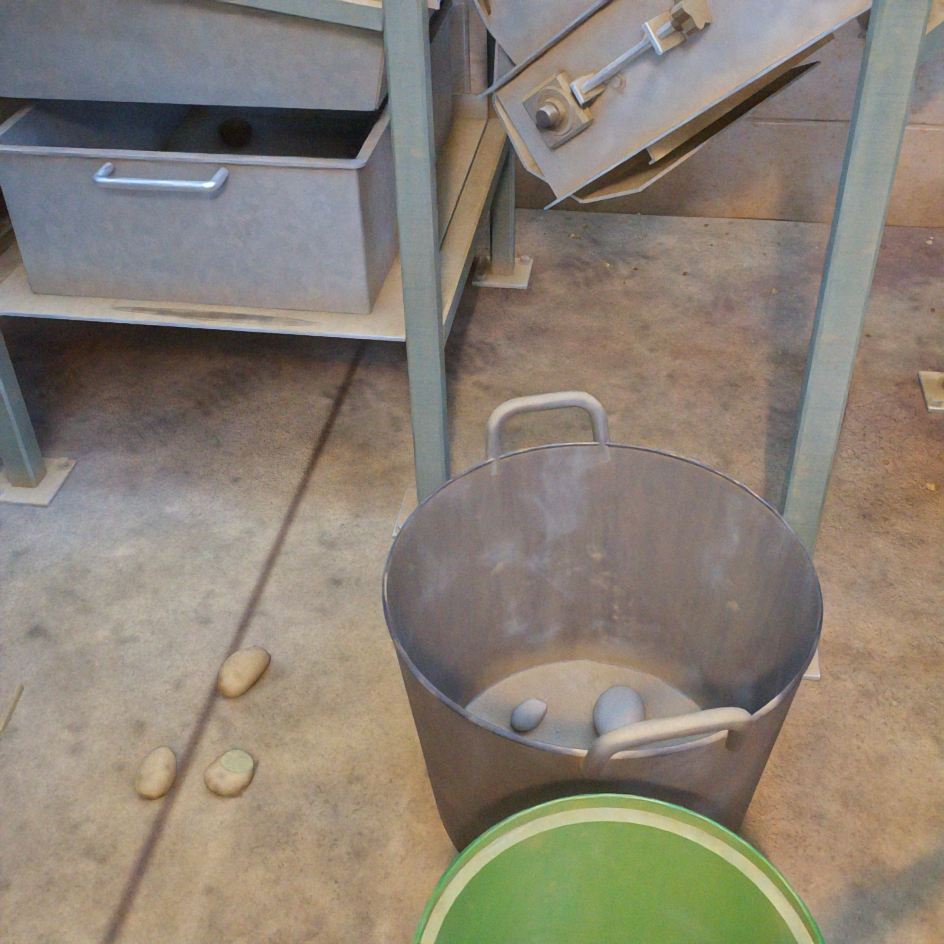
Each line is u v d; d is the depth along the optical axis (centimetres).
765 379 181.0
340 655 138.1
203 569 150.4
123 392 182.7
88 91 133.8
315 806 121.5
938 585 144.7
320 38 122.6
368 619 142.6
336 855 116.9
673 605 127.3
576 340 191.3
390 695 133.0
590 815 81.1
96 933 110.9
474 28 209.0
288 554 152.2
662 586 127.0
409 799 121.9
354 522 156.9
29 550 154.1
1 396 153.4
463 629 125.9
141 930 111.1
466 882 77.4
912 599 142.9
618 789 93.1
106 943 110.1
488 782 98.5
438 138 176.3
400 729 129.2
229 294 143.0
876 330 191.4
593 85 115.1
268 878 115.1
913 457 164.8
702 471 117.3
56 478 164.8
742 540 116.4
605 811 81.2
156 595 146.8
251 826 119.8
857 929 109.3
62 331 197.6
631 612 130.7
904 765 123.7
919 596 143.3
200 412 177.9
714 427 171.6
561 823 80.8
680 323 194.6
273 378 184.8
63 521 158.6
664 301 200.4
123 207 137.7
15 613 145.0
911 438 168.3
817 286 203.1
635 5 112.0
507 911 83.6
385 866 115.8
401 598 111.0
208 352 191.3
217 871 115.8
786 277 205.8
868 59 93.2
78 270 144.4
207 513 159.1
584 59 118.7
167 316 142.5
